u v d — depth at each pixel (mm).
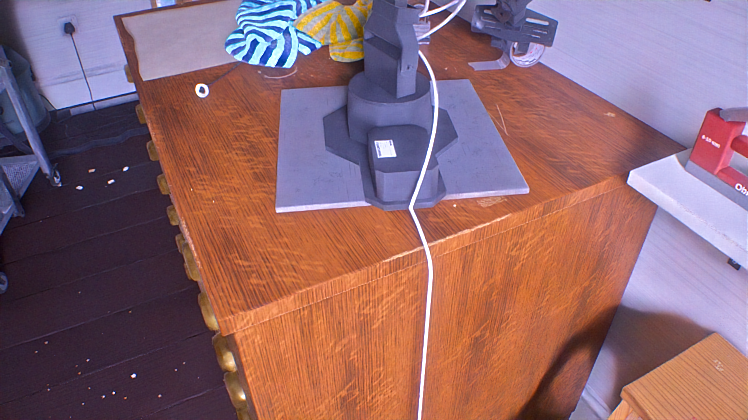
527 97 985
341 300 685
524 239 800
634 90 953
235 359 823
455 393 982
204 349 1625
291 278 637
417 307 771
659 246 1005
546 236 824
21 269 1882
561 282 931
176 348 1627
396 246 679
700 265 932
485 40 1193
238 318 599
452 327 846
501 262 806
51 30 2601
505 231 766
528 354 1033
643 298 1080
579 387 1277
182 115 938
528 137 877
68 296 1786
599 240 911
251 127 904
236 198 755
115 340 1647
